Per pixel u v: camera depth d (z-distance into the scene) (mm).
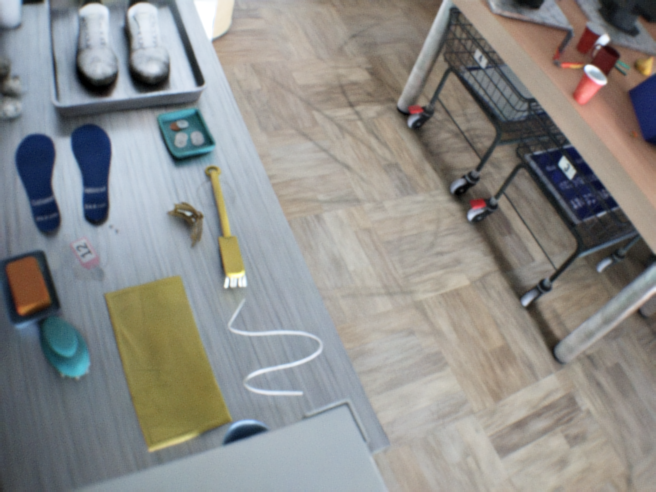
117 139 1017
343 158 2381
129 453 683
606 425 1912
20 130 955
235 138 1111
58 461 642
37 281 759
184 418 735
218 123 1123
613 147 1658
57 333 687
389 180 2381
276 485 306
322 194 2219
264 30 2800
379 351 1854
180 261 900
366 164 2400
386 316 1951
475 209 2315
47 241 839
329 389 840
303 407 808
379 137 2535
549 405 1903
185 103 1131
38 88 1032
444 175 2506
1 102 939
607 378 2053
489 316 2083
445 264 2181
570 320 2188
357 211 2218
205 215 973
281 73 2618
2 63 1001
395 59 2977
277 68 2633
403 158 2495
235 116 1150
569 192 2053
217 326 849
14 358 706
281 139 2342
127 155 1001
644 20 2514
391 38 3102
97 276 833
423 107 2583
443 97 2886
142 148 1022
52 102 968
